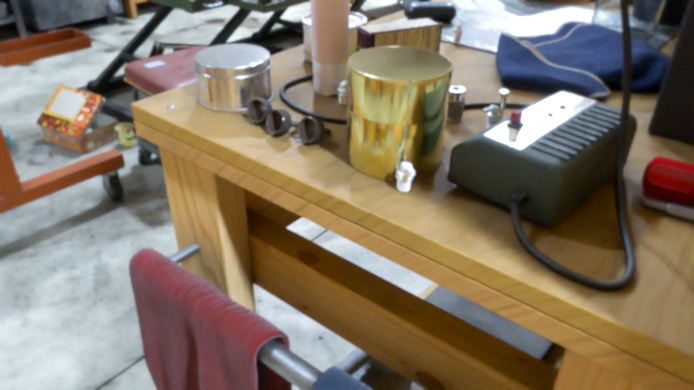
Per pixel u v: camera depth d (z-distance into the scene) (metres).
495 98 0.596
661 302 0.335
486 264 0.364
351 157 0.463
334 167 0.466
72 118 2.344
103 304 1.602
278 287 0.630
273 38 3.667
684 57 0.483
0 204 1.735
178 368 0.614
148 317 0.618
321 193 0.439
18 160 2.296
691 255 0.374
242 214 0.601
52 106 2.408
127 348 1.467
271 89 0.585
